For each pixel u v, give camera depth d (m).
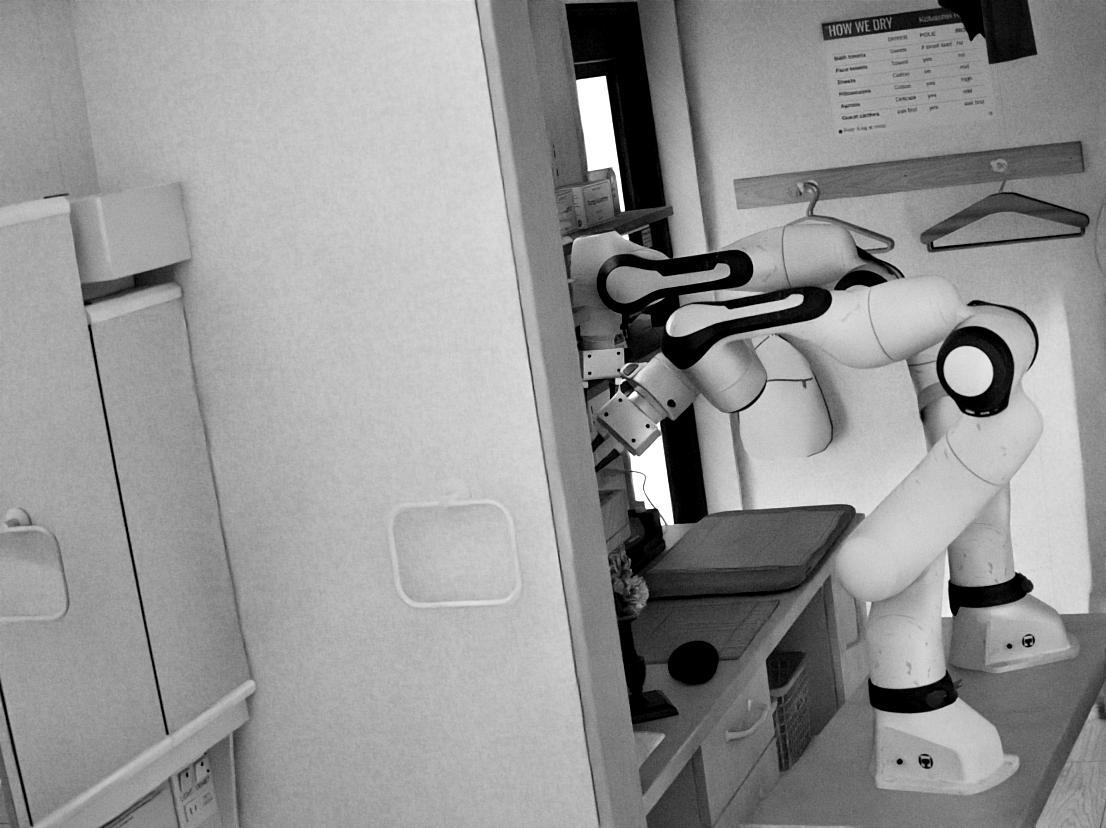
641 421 2.822
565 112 4.219
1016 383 2.541
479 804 2.532
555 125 4.155
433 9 2.322
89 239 2.326
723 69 5.033
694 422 5.206
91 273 2.336
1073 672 3.072
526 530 2.424
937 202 4.913
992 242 4.827
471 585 2.467
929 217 4.928
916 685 2.708
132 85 2.488
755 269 3.152
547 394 2.377
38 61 2.422
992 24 3.110
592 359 3.313
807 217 4.934
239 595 2.593
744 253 3.147
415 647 2.515
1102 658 3.135
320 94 2.397
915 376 3.131
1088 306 4.833
